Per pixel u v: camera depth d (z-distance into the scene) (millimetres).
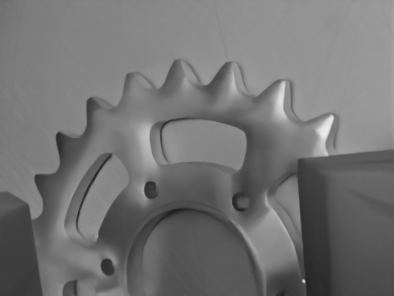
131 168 147
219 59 143
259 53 139
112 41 153
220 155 144
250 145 136
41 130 162
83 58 156
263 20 138
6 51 164
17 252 67
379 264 66
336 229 71
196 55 145
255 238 137
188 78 141
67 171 154
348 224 69
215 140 144
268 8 138
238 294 144
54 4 158
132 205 148
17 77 164
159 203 145
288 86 135
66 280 155
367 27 130
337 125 133
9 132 165
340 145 133
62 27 158
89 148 151
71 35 157
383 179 63
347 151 133
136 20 150
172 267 149
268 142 134
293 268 134
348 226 69
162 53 148
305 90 136
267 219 135
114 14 152
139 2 149
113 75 153
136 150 146
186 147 147
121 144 148
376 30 129
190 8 145
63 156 154
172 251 149
